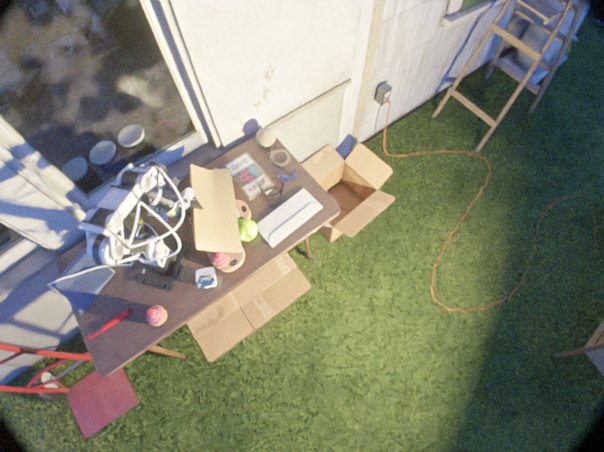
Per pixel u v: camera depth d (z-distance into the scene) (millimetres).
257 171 1241
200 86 1035
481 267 1786
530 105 2345
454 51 2048
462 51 2119
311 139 1733
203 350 1636
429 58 1917
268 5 947
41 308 1323
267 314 1700
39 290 1236
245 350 1622
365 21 1285
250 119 1292
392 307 1697
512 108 2325
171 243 1107
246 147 1296
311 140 1741
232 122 1241
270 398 1526
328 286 1759
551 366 1523
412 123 2265
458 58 2183
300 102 1410
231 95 1136
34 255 1142
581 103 2366
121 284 1055
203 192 1079
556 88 2441
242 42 995
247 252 1095
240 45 1000
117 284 1055
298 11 1032
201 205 1036
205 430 1470
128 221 1082
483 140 2060
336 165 1845
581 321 1624
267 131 1245
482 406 1464
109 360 945
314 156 1841
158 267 1010
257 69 1120
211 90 1064
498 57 2240
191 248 1107
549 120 2263
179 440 1445
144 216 1169
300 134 1631
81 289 1043
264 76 1165
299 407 1504
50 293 1296
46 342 1535
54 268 1209
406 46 1658
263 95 1236
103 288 1050
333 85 1466
